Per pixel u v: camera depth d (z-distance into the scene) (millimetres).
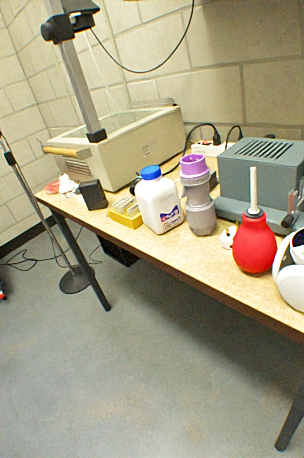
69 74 627
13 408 1049
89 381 1092
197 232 525
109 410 972
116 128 850
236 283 415
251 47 708
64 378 1128
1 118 1831
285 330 345
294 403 486
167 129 873
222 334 1129
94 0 994
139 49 998
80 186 707
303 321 333
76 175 933
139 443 852
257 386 917
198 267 465
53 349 1272
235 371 985
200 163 442
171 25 840
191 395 952
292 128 765
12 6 1435
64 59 605
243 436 795
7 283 1822
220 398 917
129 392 1016
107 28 1025
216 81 853
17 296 1677
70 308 1479
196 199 480
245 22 675
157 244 549
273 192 472
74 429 935
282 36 632
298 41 612
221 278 431
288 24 602
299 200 454
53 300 1566
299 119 733
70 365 1177
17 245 2198
